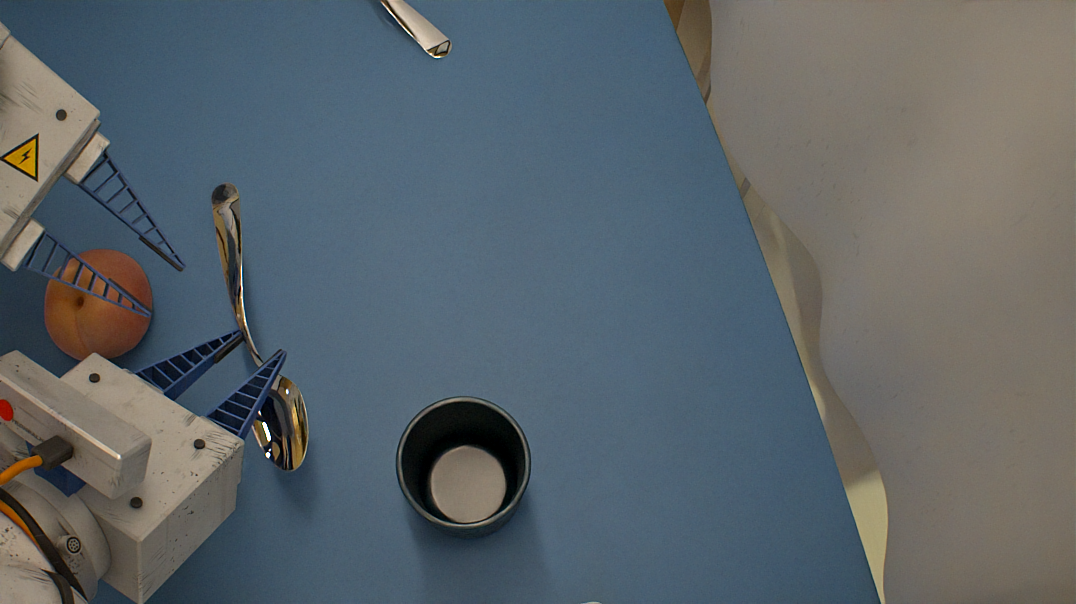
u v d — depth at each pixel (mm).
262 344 752
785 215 777
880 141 613
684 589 702
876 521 977
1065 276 433
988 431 550
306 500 718
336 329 756
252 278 767
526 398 743
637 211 788
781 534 714
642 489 723
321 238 778
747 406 742
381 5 841
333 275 769
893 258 607
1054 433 477
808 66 633
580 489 723
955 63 506
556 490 723
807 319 1047
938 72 524
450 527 611
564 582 703
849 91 609
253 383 620
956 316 541
